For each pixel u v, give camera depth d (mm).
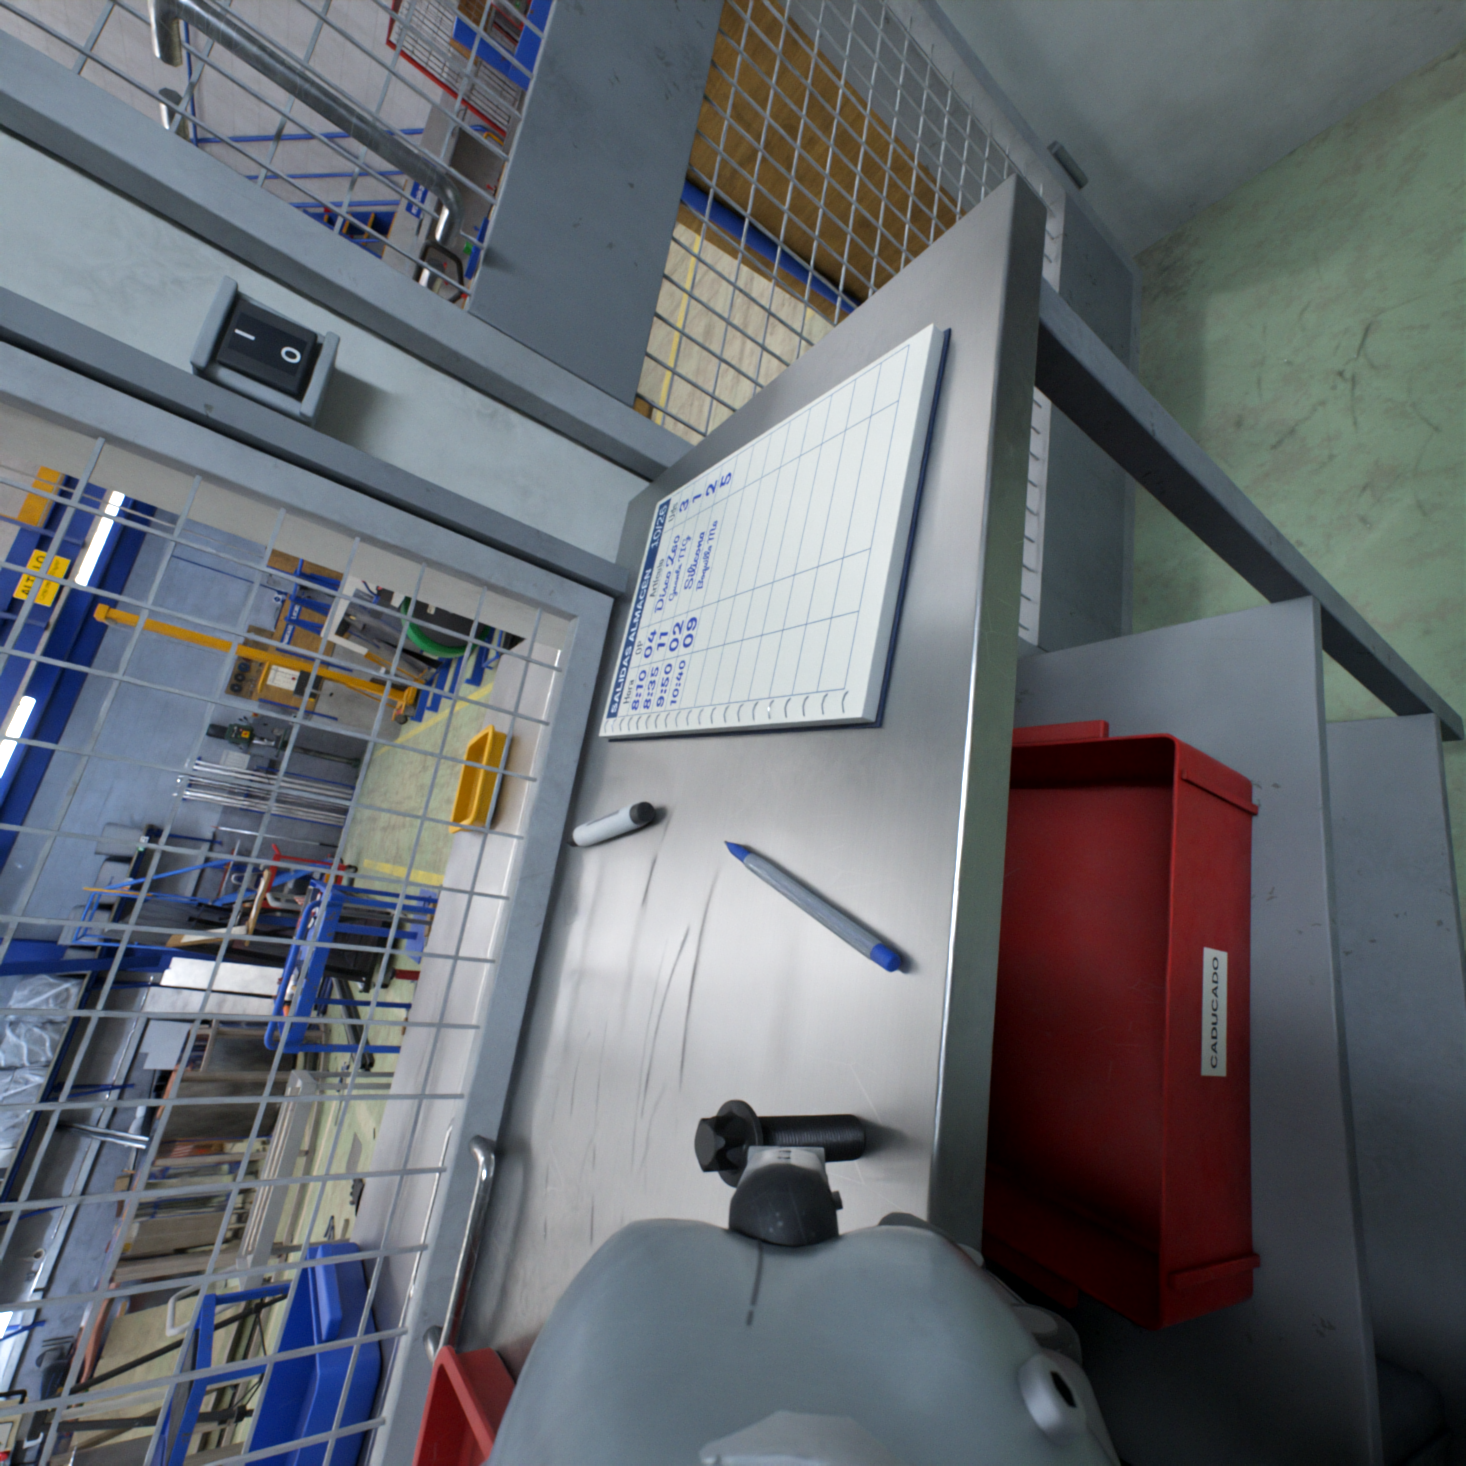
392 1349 599
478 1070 530
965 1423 67
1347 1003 791
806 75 1474
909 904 281
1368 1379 472
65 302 471
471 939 729
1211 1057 515
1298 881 562
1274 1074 543
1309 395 1107
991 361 328
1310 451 1083
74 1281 8104
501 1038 542
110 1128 8375
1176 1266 463
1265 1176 533
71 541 7127
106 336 445
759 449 472
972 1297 79
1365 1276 491
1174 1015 491
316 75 555
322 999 3411
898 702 317
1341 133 1187
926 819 286
